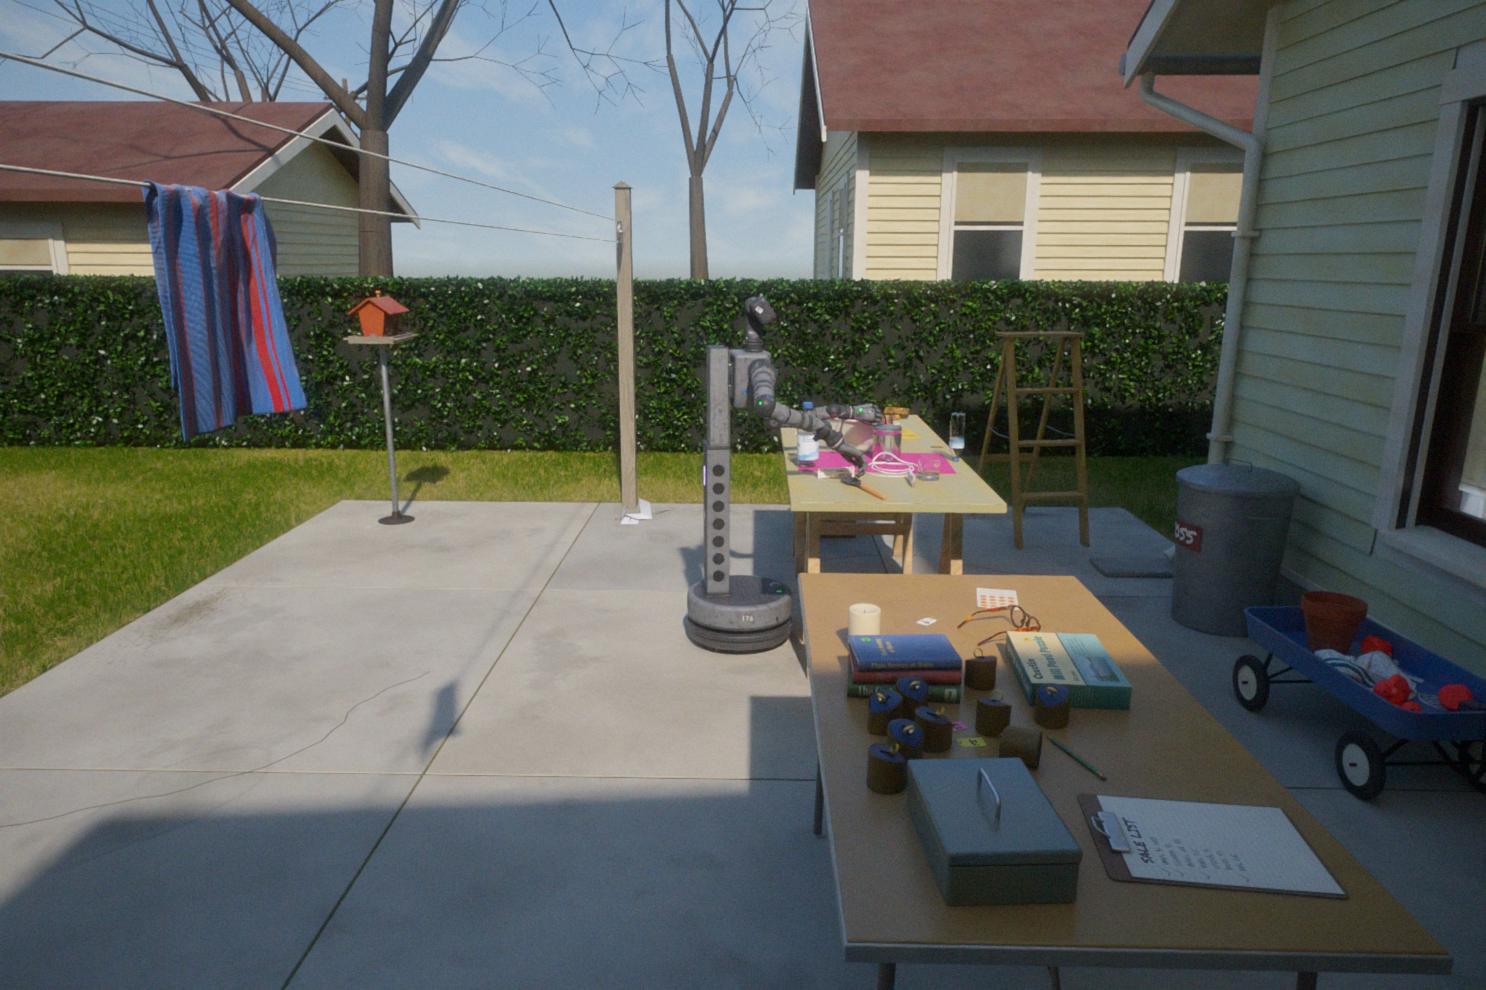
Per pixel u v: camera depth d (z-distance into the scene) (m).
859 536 5.729
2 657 3.942
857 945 1.245
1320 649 3.420
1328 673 3.112
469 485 6.977
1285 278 4.446
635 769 3.108
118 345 8.034
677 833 2.764
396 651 4.029
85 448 8.056
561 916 2.414
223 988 2.174
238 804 2.901
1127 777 1.641
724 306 7.854
